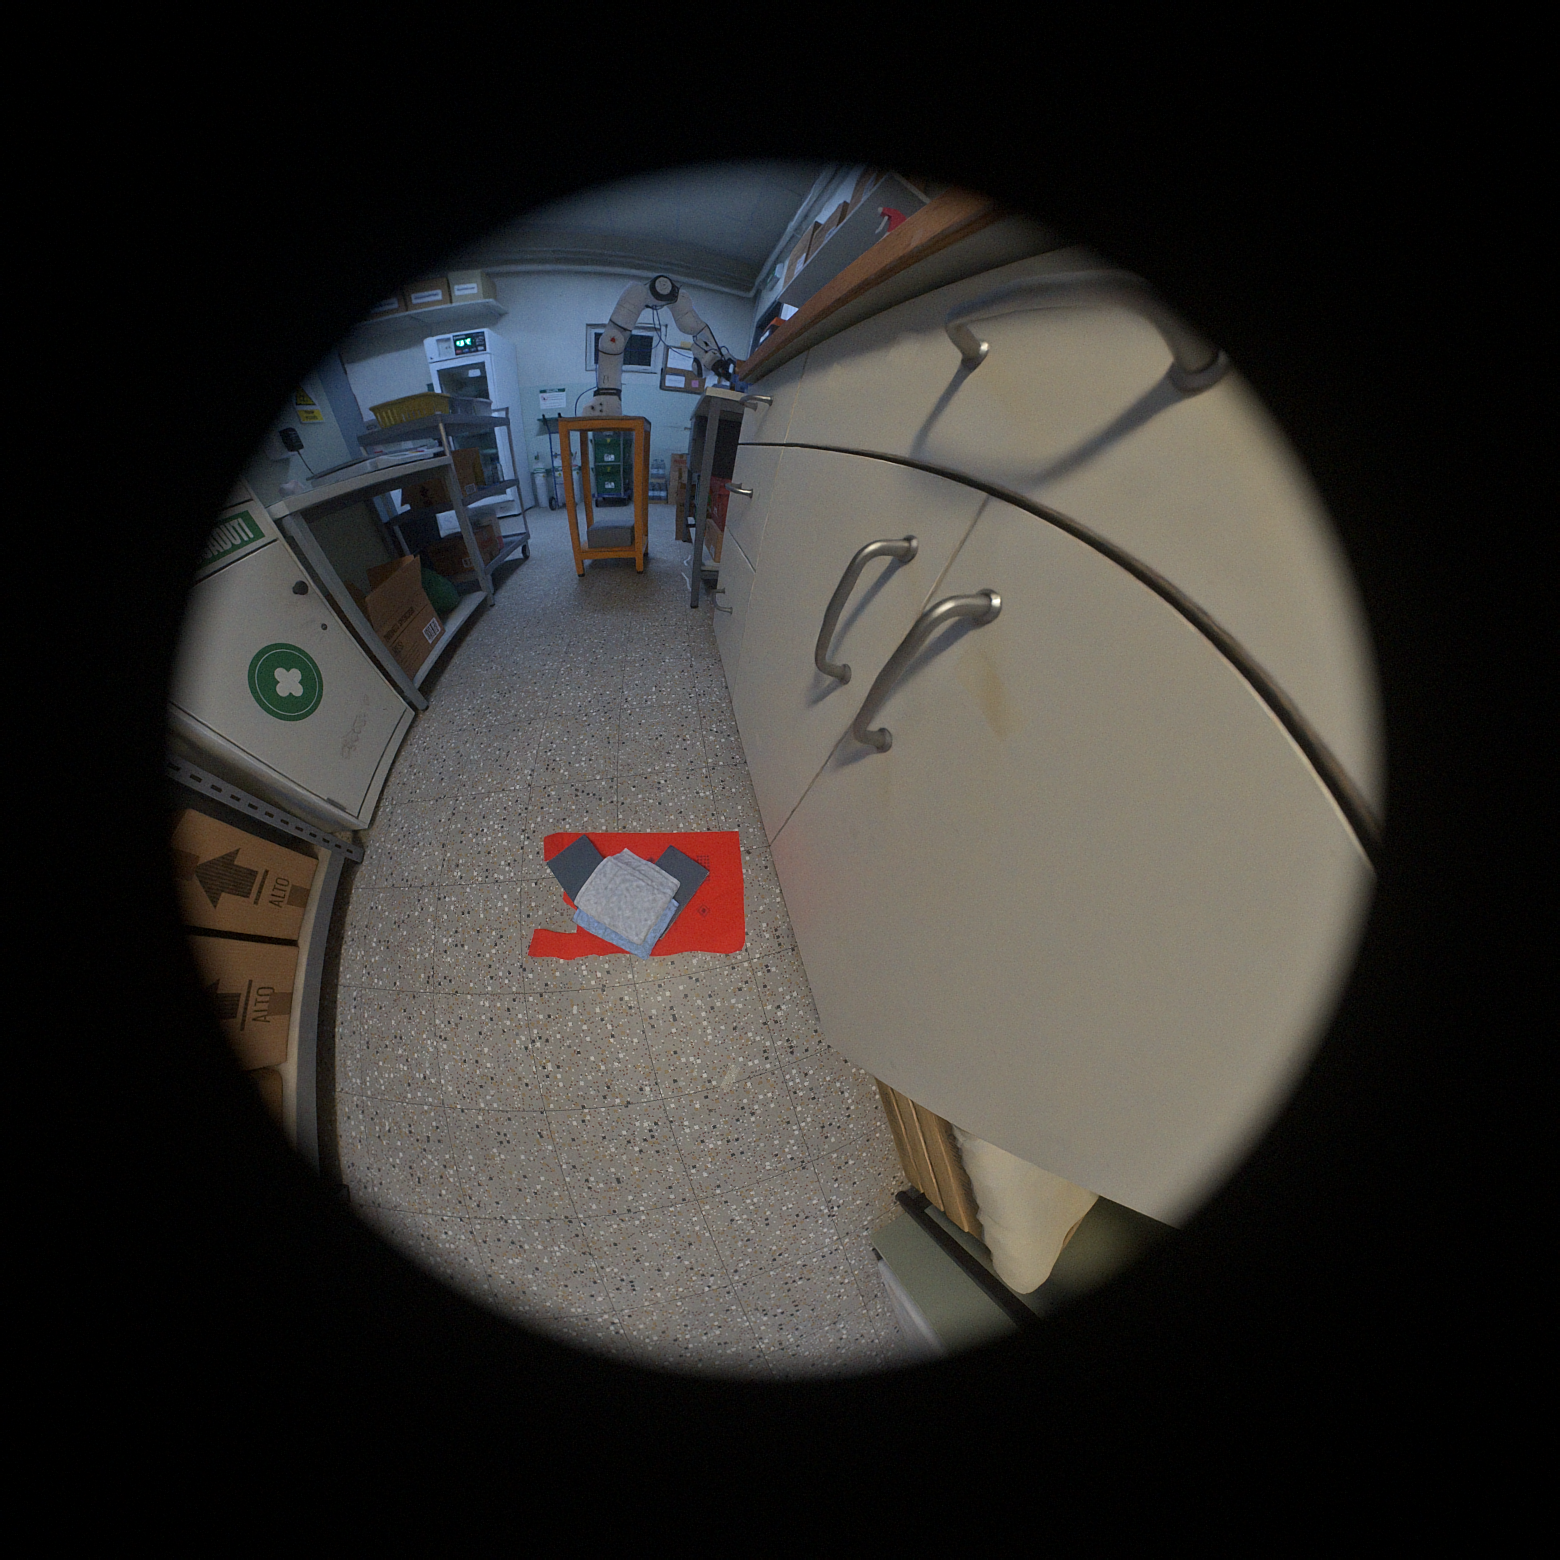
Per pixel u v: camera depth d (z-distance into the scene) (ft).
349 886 0.986
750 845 2.263
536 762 2.153
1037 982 0.346
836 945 1.119
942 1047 0.540
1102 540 0.201
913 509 0.489
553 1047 1.124
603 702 2.681
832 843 1.088
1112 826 0.260
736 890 2.035
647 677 3.003
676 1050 1.342
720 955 1.763
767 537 1.317
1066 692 0.312
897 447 0.455
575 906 1.632
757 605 1.600
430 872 1.382
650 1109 1.073
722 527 3.353
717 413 1.855
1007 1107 0.320
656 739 2.593
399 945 1.015
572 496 2.877
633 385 4.905
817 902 1.269
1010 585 0.355
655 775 2.394
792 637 1.210
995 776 0.454
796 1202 0.809
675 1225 0.599
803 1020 1.615
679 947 1.695
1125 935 0.223
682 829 2.200
